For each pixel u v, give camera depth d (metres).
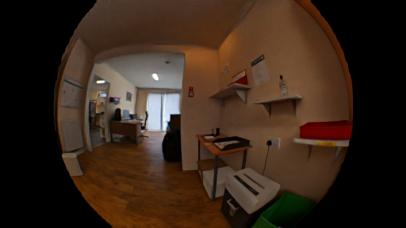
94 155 0.816
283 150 0.503
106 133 1.856
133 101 4.147
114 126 2.108
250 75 0.947
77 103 0.609
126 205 0.312
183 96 1.562
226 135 1.453
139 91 4.670
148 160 1.602
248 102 0.995
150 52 1.447
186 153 1.505
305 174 0.227
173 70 2.939
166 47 1.549
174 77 3.556
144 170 1.193
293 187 0.267
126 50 1.289
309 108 0.331
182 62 2.467
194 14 0.937
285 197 0.241
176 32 1.317
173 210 0.512
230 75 1.379
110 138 1.992
